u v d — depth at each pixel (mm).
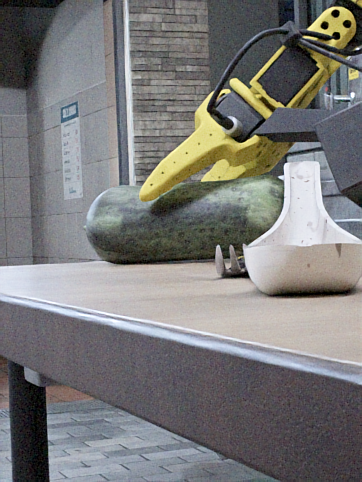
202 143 686
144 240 692
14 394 709
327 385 191
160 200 694
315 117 664
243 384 223
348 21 685
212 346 238
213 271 558
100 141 5551
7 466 3627
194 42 5198
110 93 5370
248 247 375
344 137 633
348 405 184
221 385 234
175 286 437
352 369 186
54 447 3910
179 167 680
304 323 260
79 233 5966
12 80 6920
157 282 473
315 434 195
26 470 707
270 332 242
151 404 275
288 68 680
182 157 683
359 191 636
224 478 3332
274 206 670
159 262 725
